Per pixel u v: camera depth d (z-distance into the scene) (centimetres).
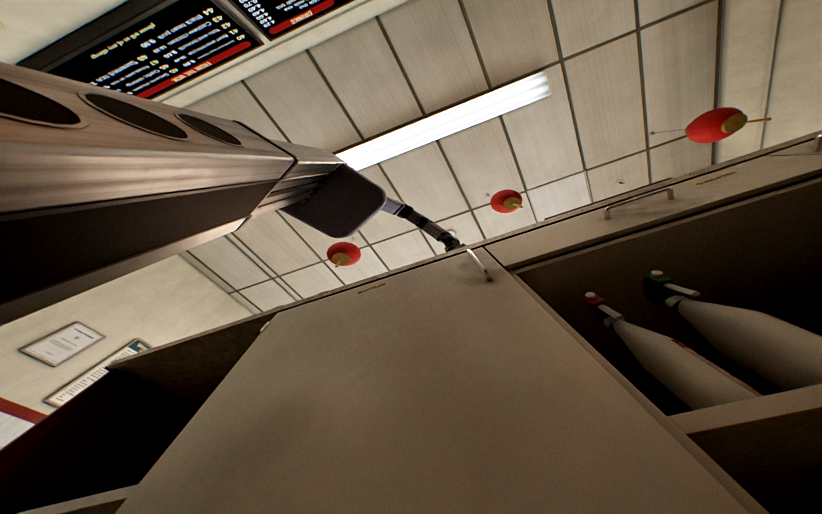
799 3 166.3
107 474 75.7
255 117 219.9
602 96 223.9
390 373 39.0
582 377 28.3
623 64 212.6
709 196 52.8
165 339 230.4
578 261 54.0
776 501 34.1
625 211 59.6
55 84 17.3
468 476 23.7
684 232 51.6
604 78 217.1
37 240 15.8
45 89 16.1
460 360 36.5
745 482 29.7
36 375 159.3
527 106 225.2
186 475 35.0
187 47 142.6
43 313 174.9
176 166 20.3
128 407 86.8
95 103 18.3
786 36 178.0
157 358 87.4
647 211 56.1
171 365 89.5
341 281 312.2
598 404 25.4
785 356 29.8
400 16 190.9
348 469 28.1
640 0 192.7
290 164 41.6
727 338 35.4
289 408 39.8
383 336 48.3
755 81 203.2
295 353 53.7
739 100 217.9
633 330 40.3
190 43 140.5
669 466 19.8
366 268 304.6
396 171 248.6
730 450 24.8
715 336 37.2
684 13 197.6
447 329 43.7
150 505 32.7
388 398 34.9
